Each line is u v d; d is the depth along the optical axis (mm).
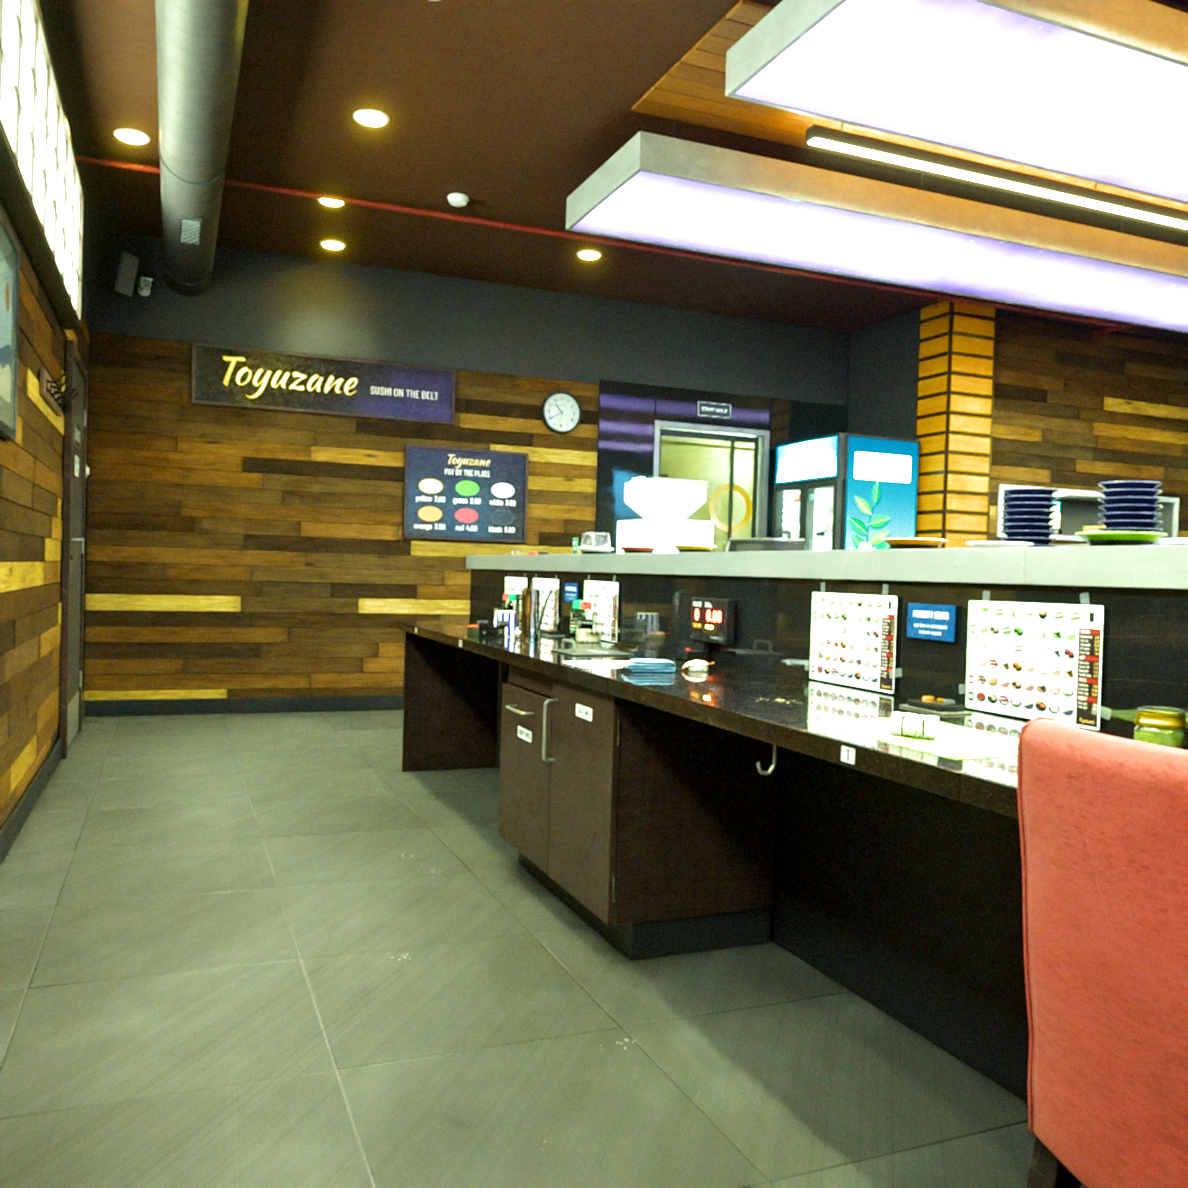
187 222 5028
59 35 3958
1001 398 7631
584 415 7543
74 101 4534
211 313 6553
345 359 6855
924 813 2235
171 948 2603
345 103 4491
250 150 5033
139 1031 2137
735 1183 1663
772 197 4668
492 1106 1883
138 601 6454
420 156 5053
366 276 6913
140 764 4930
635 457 7707
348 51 4033
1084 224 5715
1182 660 1666
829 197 4731
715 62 4007
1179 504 8370
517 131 4733
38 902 2913
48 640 4501
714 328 7934
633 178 4493
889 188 4855
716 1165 1713
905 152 4481
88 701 6350
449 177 5316
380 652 7037
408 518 7061
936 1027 2187
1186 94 3559
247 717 6533
